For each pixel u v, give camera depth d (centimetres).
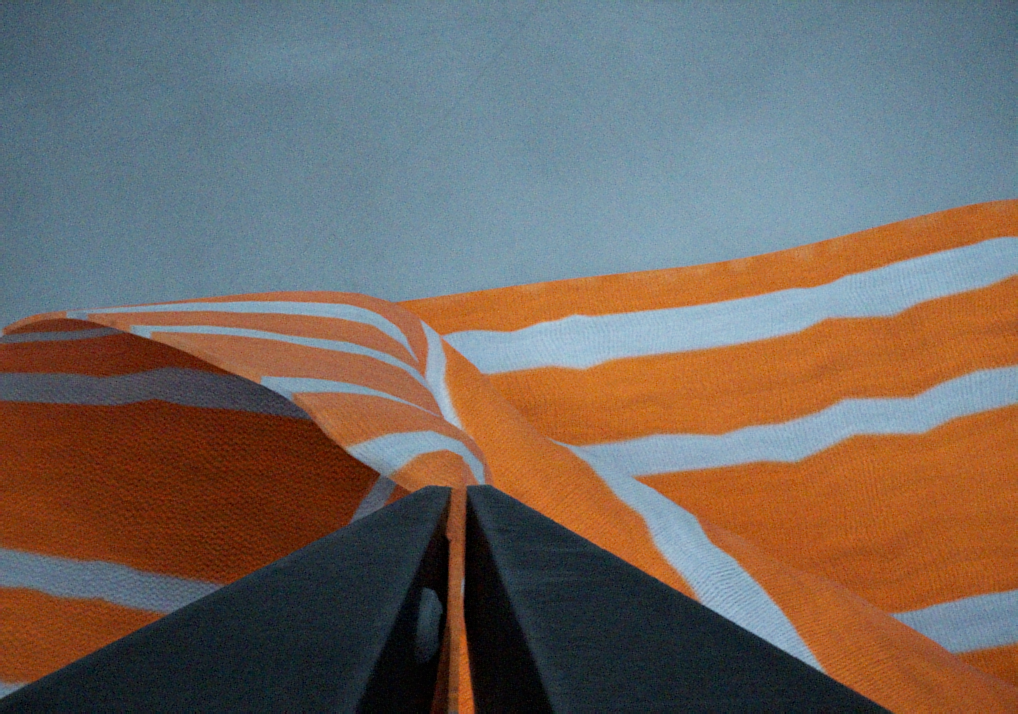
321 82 27.4
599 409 25.2
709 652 11.0
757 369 25.2
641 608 11.7
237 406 24.7
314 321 20.5
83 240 26.6
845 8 27.4
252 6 27.9
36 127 27.3
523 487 24.2
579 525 23.8
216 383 24.4
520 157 26.8
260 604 11.6
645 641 11.2
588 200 26.5
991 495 23.8
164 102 27.4
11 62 27.7
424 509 13.7
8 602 24.4
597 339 25.6
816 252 25.6
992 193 26.2
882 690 22.0
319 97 27.3
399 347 21.1
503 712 12.4
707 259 26.1
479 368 25.5
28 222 26.8
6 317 26.3
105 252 26.5
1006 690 21.9
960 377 24.4
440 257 26.3
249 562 24.5
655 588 12.1
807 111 26.8
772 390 25.1
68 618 24.3
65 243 26.6
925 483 24.1
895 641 22.4
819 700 10.3
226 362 17.1
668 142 26.7
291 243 26.5
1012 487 23.8
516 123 27.0
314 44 27.6
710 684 10.6
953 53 27.0
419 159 26.8
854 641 22.4
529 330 25.7
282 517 24.7
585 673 10.7
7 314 26.3
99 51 27.7
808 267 25.6
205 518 24.7
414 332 23.5
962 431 24.2
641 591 12.0
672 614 11.6
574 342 25.6
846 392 24.8
